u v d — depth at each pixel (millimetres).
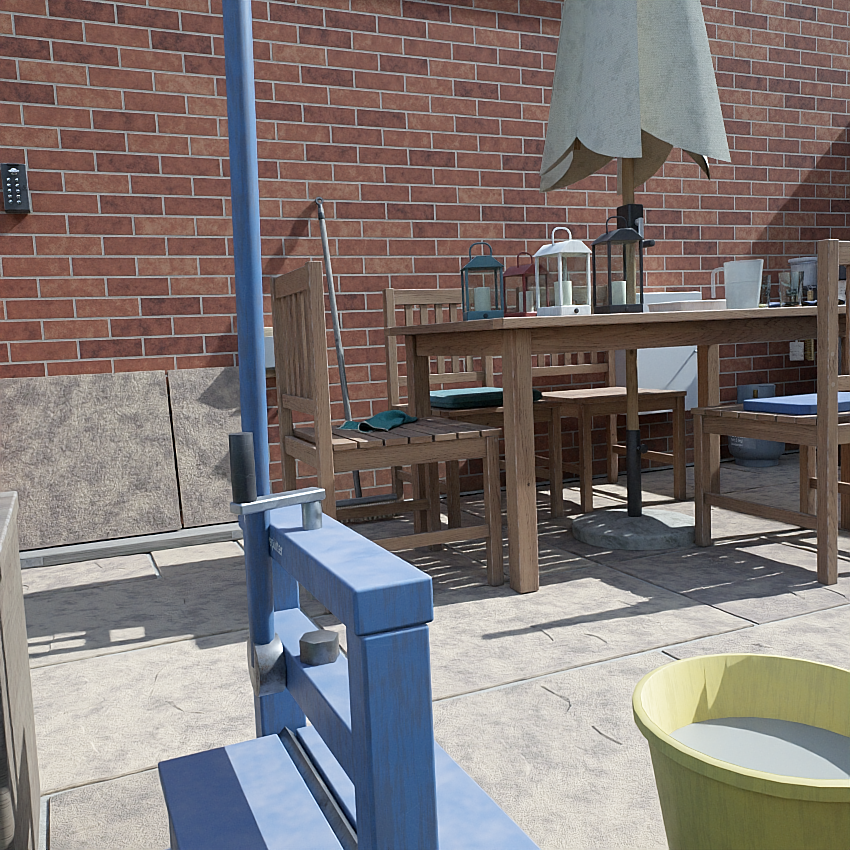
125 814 1271
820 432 2181
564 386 3920
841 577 2275
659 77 2510
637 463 2791
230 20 805
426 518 2851
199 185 3185
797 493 3403
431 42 3527
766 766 951
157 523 3004
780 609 2047
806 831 802
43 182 2970
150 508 3005
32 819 1049
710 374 3315
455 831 847
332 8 3346
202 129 3176
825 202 4512
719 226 4229
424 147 3548
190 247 3188
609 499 3447
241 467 815
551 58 3767
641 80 2518
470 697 1623
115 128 3052
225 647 1950
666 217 4091
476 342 2387
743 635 1876
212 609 2239
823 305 2141
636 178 2982
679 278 4150
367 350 3508
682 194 4120
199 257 3204
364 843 702
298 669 885
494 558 2311
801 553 2525
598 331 2299
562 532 2927
